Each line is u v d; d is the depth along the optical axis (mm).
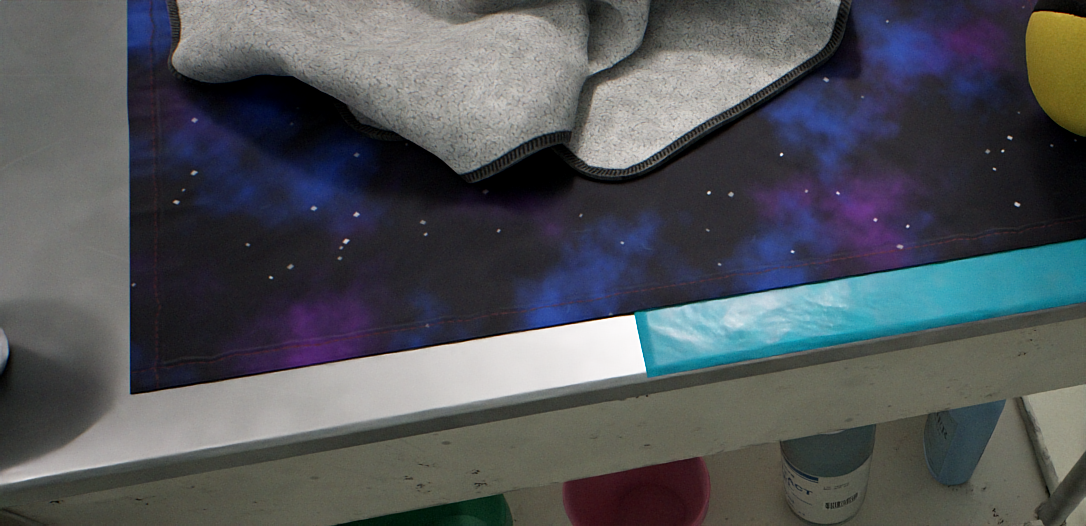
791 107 334
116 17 328
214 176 307
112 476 273
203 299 291
